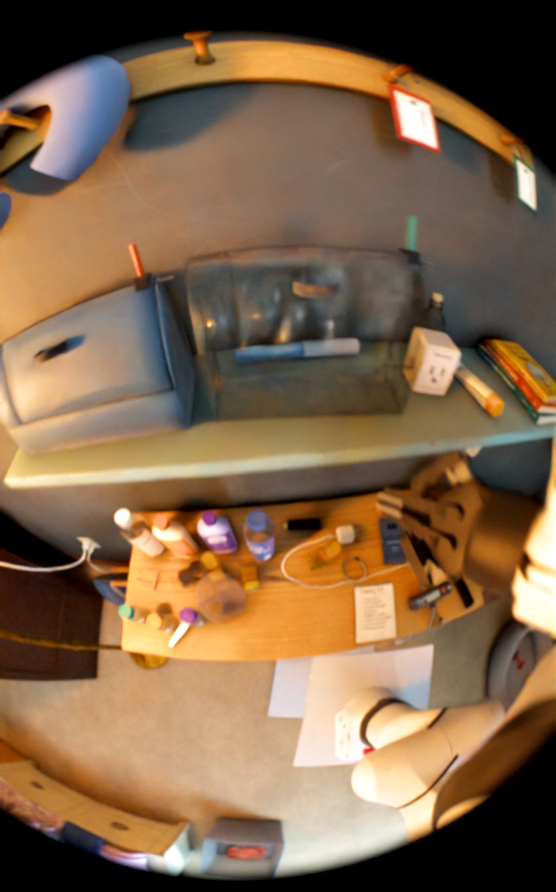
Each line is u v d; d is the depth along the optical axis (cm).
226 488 69.8
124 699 91.7
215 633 54.3
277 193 20.0
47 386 23.5
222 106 9.8
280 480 67.0
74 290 28.1
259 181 18.8
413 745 13.0
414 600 47.7
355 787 10.8
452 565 15.3
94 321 21.1
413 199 17.0
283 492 71.9
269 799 46.2
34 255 22.2
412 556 19.6
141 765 63.0
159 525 52.6
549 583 5.5
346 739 32.6
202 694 94.3
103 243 23.6
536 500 9.9
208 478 65.9
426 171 12.6
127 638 54.4
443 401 26.3
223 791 52.3
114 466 26.8
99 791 41.3
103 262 25.7
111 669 103.1
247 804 44.4
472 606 43.7
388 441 23.9
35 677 61.0
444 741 10.6
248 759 67.3
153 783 54.2
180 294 30.8
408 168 13.3
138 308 20.7
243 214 22.4
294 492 72.1
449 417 24.6
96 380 23.5
